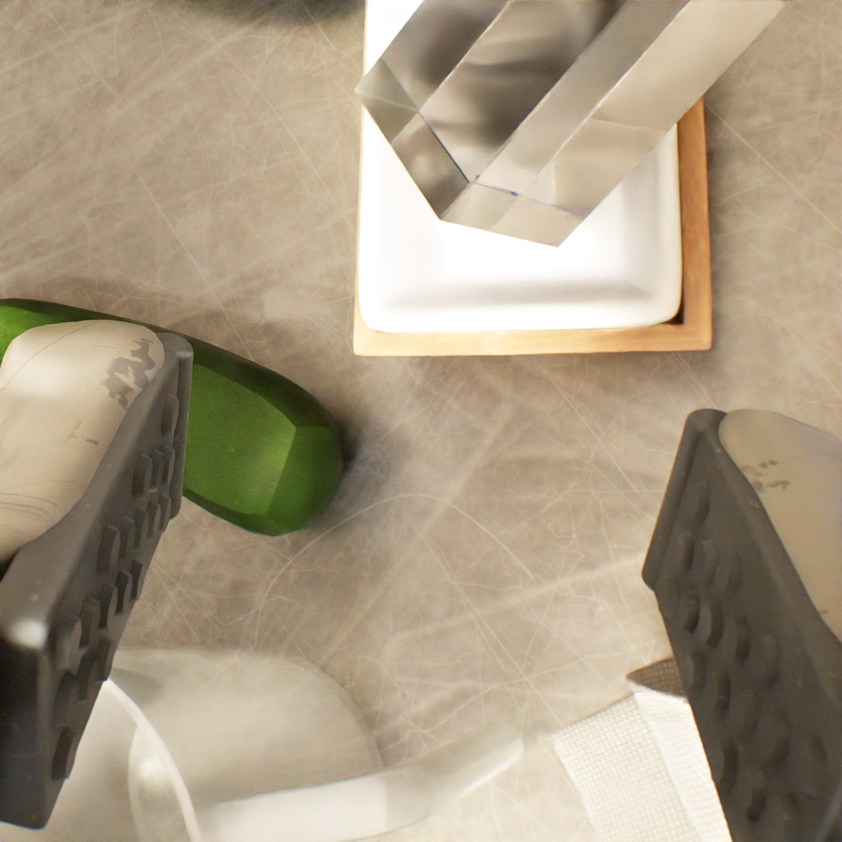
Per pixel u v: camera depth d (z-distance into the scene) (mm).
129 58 439
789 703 60
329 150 390
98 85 443
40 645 57
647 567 87
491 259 333
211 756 361
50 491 66
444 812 323
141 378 81
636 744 300
